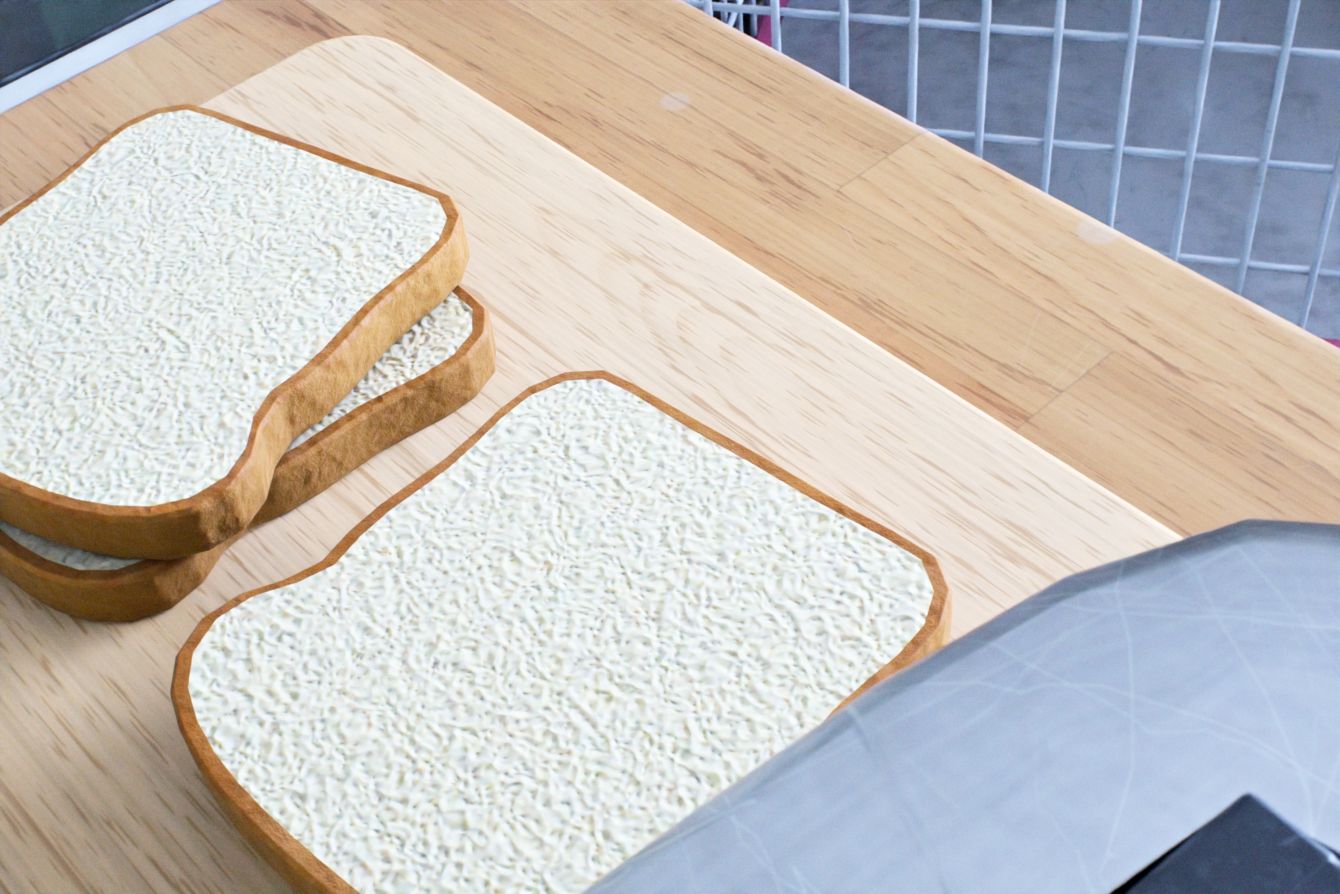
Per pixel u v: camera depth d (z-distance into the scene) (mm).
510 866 287
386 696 312
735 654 312
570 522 336
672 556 328
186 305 389
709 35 519
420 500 343
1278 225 1024
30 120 519
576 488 342
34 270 401
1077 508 361
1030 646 135
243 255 399
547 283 423
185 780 335
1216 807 124
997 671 134
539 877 285
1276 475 386
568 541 333
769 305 411
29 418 368
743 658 311
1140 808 125
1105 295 430
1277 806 124
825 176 470
